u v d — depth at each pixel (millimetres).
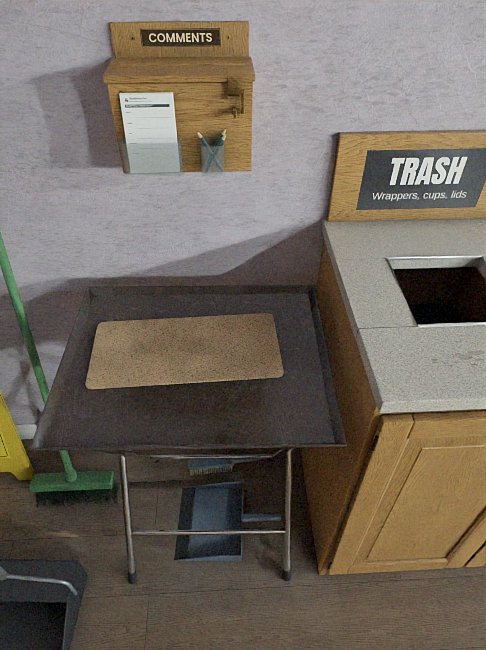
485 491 1048
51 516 1563
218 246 1222
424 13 881
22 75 919
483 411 851
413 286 1337
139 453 1368
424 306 1317
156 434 889
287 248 1237
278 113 995
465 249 1080
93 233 1175
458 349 850
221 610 1365
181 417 917
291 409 932
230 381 983
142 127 864
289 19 877
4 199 1099
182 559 1459
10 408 1651
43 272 1250
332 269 1127
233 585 1413
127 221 1156
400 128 1031
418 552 1290
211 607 1370
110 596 1390
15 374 1527
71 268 1246
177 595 1393
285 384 978
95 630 1327
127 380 979
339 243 1096
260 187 1111
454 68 951
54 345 1444
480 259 1067
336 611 1364
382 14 879
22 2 837
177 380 979
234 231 1192
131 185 1091
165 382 975
